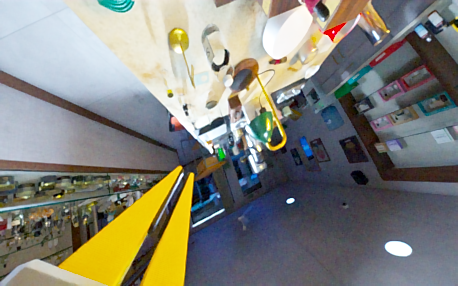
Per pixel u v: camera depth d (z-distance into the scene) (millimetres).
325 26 208
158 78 336
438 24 910
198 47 314
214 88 479
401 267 1002
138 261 2464
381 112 1684
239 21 304
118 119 1555
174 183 64
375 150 1773
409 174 1419
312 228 1991
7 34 647
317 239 1737
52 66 854
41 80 887
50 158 863
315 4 170
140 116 1689
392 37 1136
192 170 5063
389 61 1454
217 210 5378
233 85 485
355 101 1943
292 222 2420
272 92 756
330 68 1797
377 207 1707
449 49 1054
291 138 4162
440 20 898
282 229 2371
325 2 196
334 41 403
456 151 1183
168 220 50
